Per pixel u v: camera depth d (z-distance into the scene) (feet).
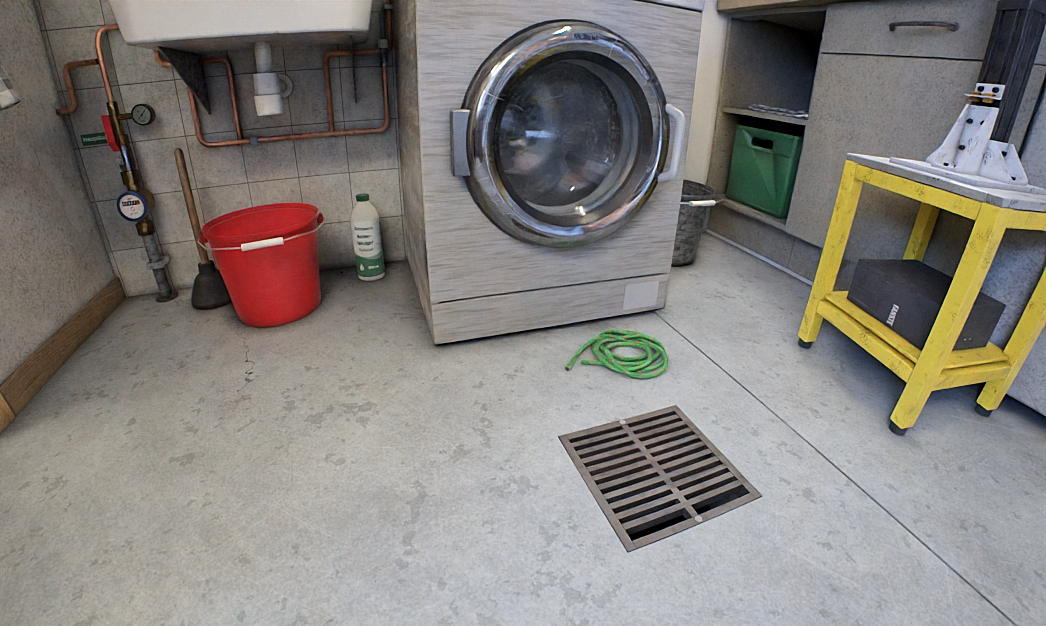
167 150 3.515
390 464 2.309
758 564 1.820
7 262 2.400
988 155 2.217
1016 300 2.577
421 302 3.813
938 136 3.009
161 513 1.859
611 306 3.709
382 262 4.385
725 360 3.314
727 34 4.973
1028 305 2.357
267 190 4.021
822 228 4.227
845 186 2.911
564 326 3.697
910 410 2.436
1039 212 1.906
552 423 2.664
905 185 2.414
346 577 1.713
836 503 2.102
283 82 3.561
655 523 2.085
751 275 4.848
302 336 3.397
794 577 1.750
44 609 1.362
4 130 2.403
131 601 1.468
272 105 3.078
